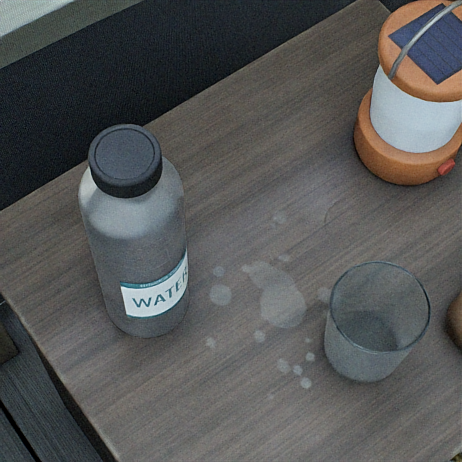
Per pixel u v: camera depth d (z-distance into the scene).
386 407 0.747
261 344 0.769
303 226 0.819
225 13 1.084
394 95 0.743
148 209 0.590
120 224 0.591
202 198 0.830
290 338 0.772
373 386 0.755
